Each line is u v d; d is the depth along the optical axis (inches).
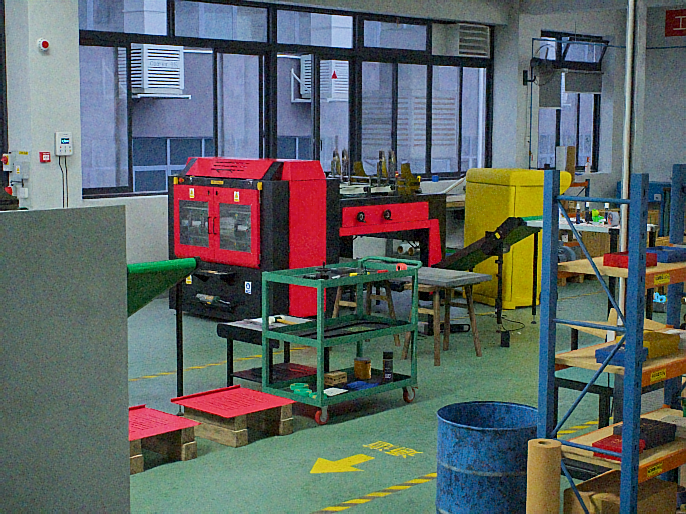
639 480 164.36
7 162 411.25
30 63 402.36
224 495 219.20
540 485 165.28
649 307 374.97
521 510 182.93
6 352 129.56
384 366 289.77
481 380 317.29
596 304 449.82
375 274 275.77
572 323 167.86
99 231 136.97
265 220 382.30
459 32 589.44
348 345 365.52
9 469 131.09
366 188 414.03
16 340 130.33
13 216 128.75
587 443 176.71
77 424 137.07
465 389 306.58
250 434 261.72
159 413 252.15
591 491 173.86
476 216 451.64
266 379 278.76
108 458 140.66
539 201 436.49
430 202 437.97
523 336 382.31
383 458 243.70
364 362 293.51
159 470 234.57
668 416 186.18
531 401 293.85
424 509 211.90
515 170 440.07
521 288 438.19
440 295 446.97
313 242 393.22
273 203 379.81
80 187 420.99
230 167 400.42
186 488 223.23
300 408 285.50
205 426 257.43
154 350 356.03
